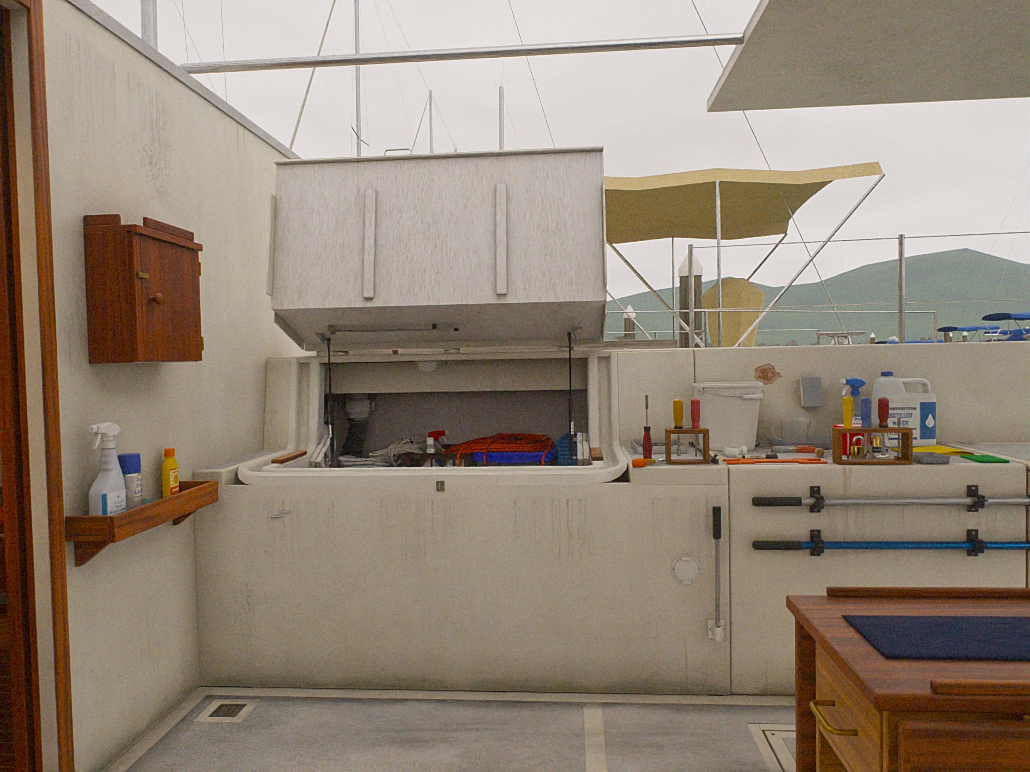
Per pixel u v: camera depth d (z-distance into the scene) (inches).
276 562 99.67
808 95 118.20
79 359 77.62
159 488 92.25
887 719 33.32
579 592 96.44
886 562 93.10
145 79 90.71
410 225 110.86
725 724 87.84
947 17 91.50
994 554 91.99
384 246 110.76
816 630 39.20
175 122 97.51
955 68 108.12
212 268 106.95
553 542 96.48
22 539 73.31
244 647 100.49
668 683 95.93
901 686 32.23
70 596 75.61
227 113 111.85
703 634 95.32
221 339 109.35
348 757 82.19
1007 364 115.15
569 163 110.07
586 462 115.45
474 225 110.01
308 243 111.85
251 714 92.74
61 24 75.73
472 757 81.67
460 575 97.66
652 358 119.68
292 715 92.26
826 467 93.37
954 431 114.55
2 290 71.83
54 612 72.85
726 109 124.15
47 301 72.34
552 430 140.70
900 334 128.15
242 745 85.24
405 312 111.79
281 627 99.95
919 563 92.78
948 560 92.47
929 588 43.79
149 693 89.33
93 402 79.78
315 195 112.81
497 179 110.68
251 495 99.60
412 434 146.04
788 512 93.86
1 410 72.31
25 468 72.54
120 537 75.38
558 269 108.01
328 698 96.74
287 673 100.13
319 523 98.97
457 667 98.16
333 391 131.81
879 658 35.22
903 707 31.47
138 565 87.52
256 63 103.99
